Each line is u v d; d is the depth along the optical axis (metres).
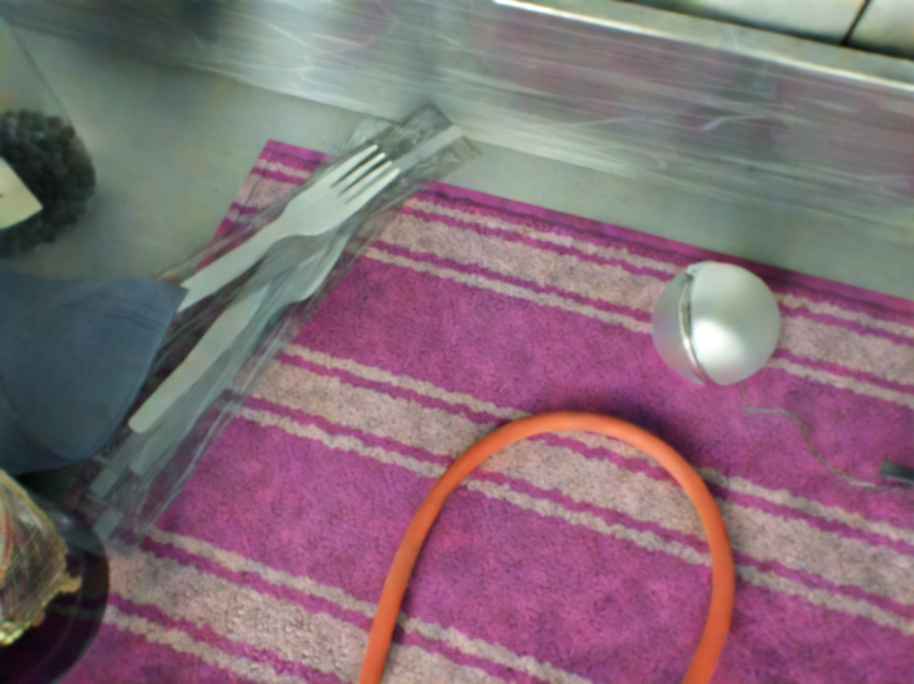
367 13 0.345
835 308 0.344
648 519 0.303
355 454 0.318
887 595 0.288
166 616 0.290
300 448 0.320
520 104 0.363
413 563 0.293
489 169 0.388
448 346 0.339
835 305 0.344
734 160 0.350
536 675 0.278
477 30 0.333
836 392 0.325
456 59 0.352
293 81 0.403
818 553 0.295
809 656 0.279
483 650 0.283
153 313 0.324
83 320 0.323
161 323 0.322
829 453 0.313
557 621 0.286
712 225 0.370
